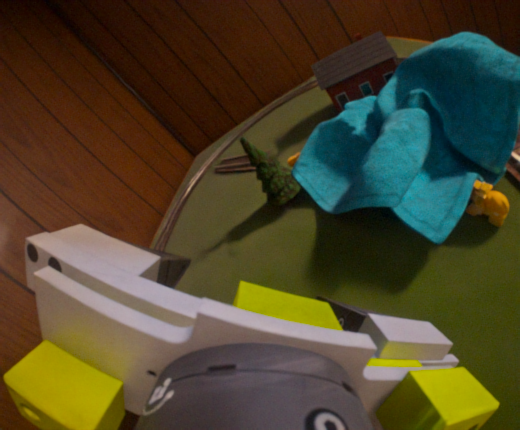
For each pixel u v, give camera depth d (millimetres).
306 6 630
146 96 892
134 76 823
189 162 1054
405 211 173
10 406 178
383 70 346
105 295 53
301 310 57
